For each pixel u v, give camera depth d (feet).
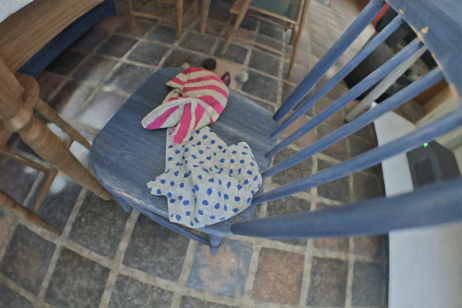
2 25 0.574
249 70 4.214
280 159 3.291
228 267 2.354
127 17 4.457
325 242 2.755
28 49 0.772
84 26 3.571
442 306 1.770
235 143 1.502
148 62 3.745
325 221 0.466
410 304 1.749
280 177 3.132
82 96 3.059
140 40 4.059
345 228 0.406
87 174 1.721
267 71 4.336
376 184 3.511
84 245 2.067
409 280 1.911
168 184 1.185
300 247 2.661
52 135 1.139
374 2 0.753
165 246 2.321
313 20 6.718
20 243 1.809
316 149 0.890
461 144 3.425
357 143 3.916
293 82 4.357
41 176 2.295
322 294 2.362
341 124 4.069
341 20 7.763
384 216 0.316
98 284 1.898
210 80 1.589
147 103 1.508
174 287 2.110
